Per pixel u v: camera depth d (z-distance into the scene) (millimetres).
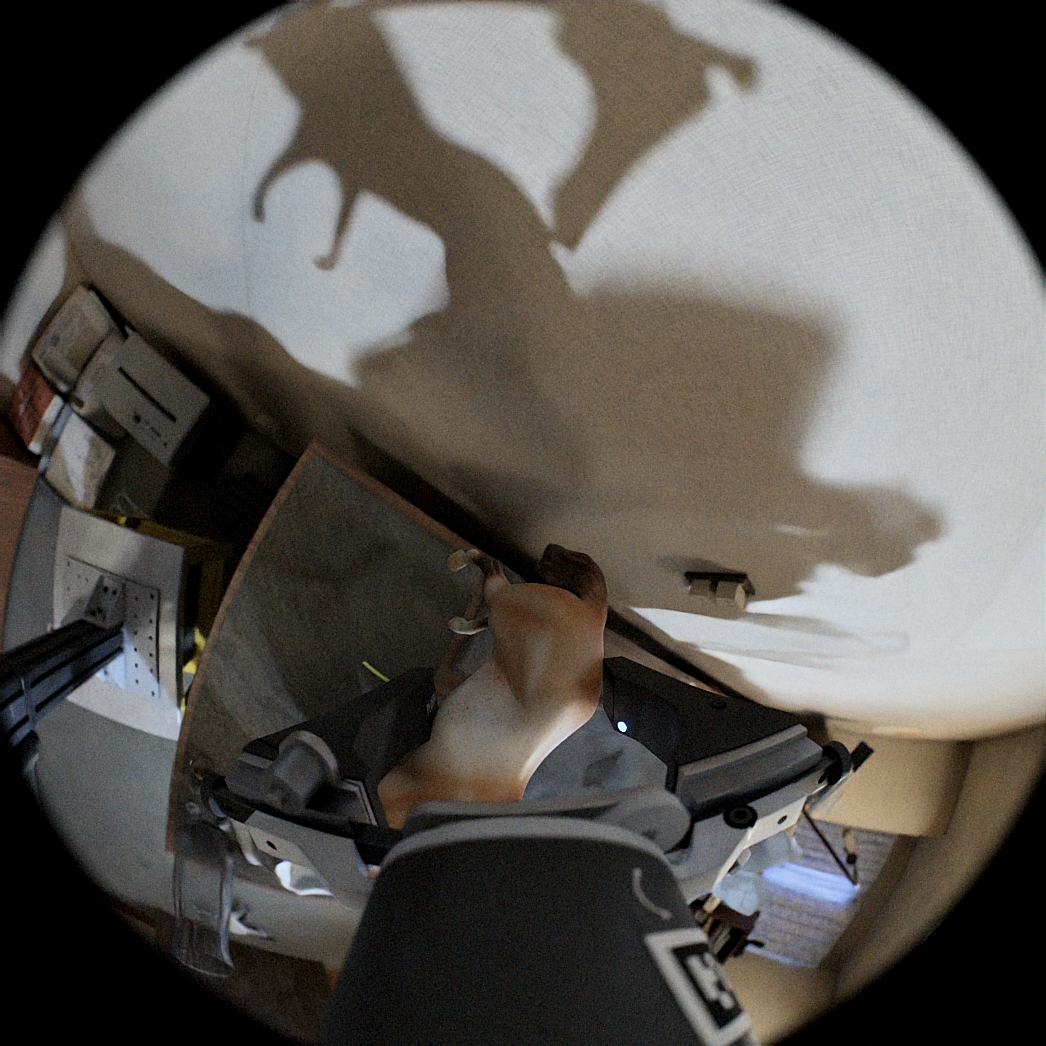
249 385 457
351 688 331
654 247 110
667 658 1064
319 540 324
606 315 153
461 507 535
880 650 312
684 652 850
